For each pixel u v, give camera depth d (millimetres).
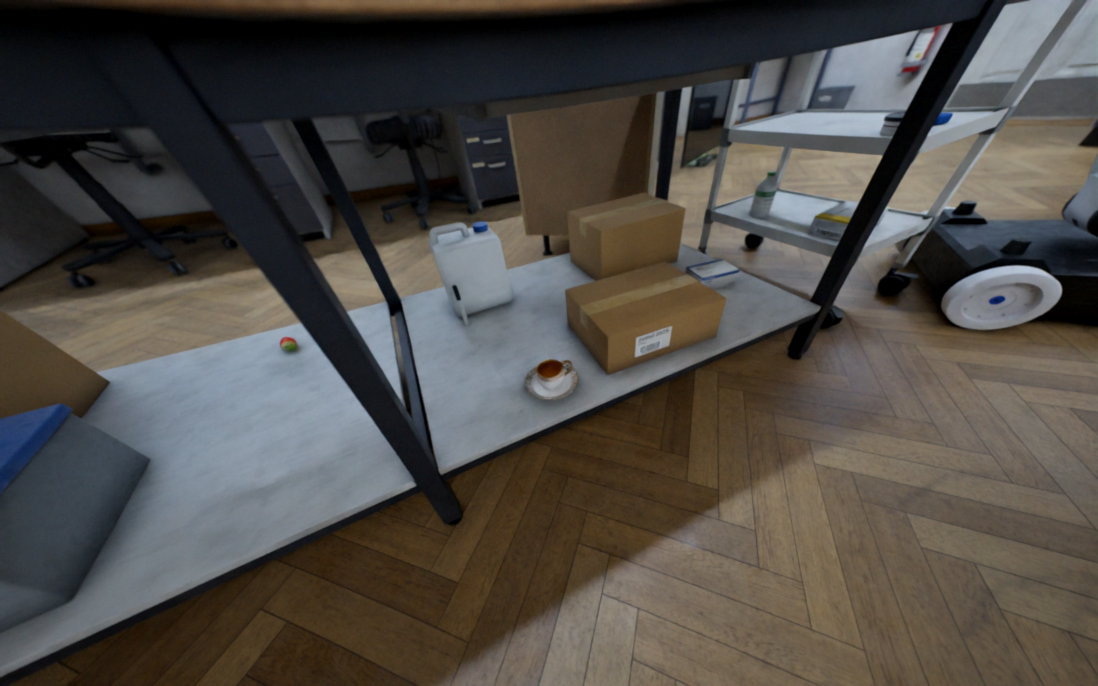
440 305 1147
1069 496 762
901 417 924
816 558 690
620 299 866
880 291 1358
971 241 1217
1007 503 755
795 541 714
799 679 570
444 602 678
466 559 731
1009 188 2014
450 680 596
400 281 1773
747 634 611
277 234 355
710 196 1418
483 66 357
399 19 326
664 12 404
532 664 601
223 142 308
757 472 830
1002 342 1110
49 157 1751
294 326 1107
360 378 480
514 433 714
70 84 273
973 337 1136
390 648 635
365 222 2554
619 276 962
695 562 695
